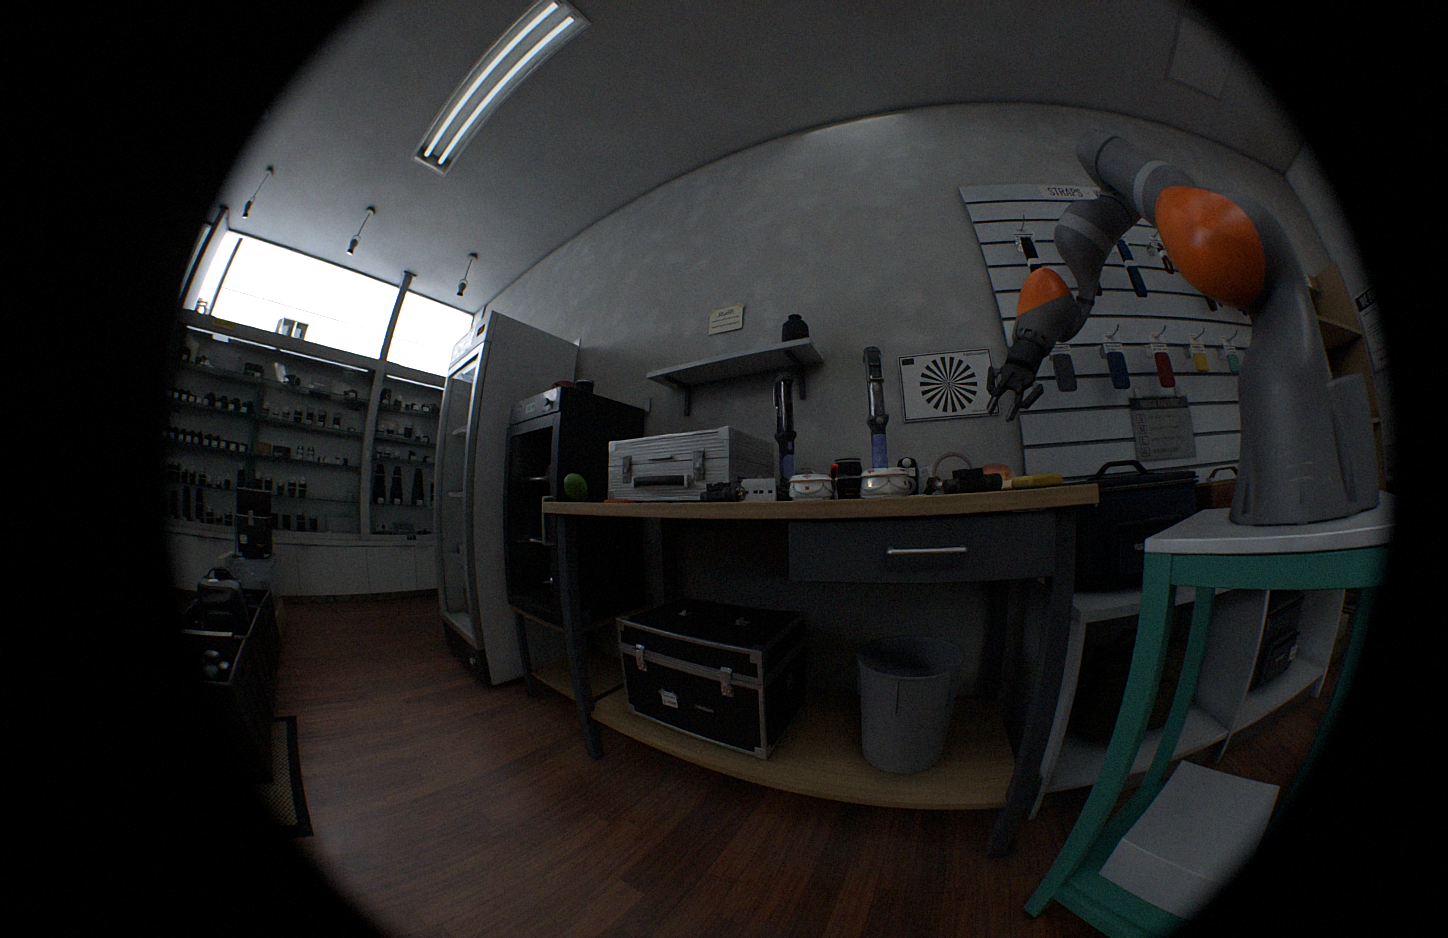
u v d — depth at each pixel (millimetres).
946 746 627
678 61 861
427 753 490
